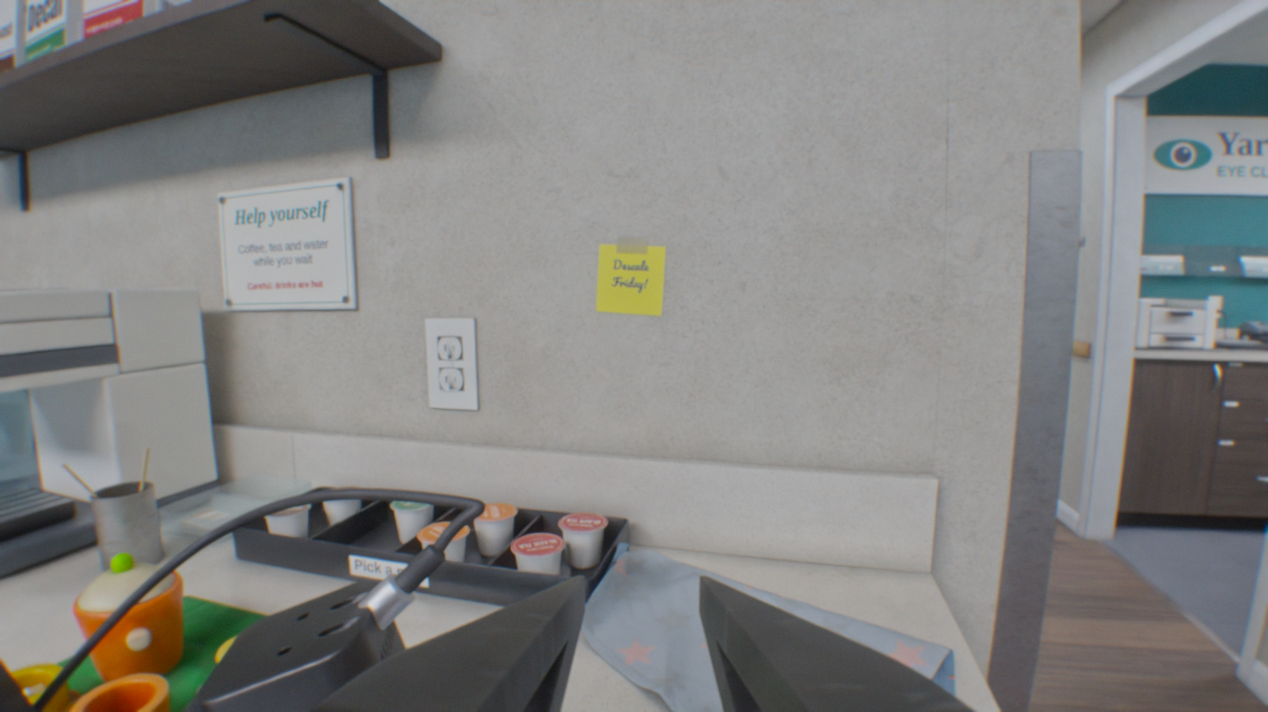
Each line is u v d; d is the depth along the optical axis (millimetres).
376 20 546
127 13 600
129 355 649
